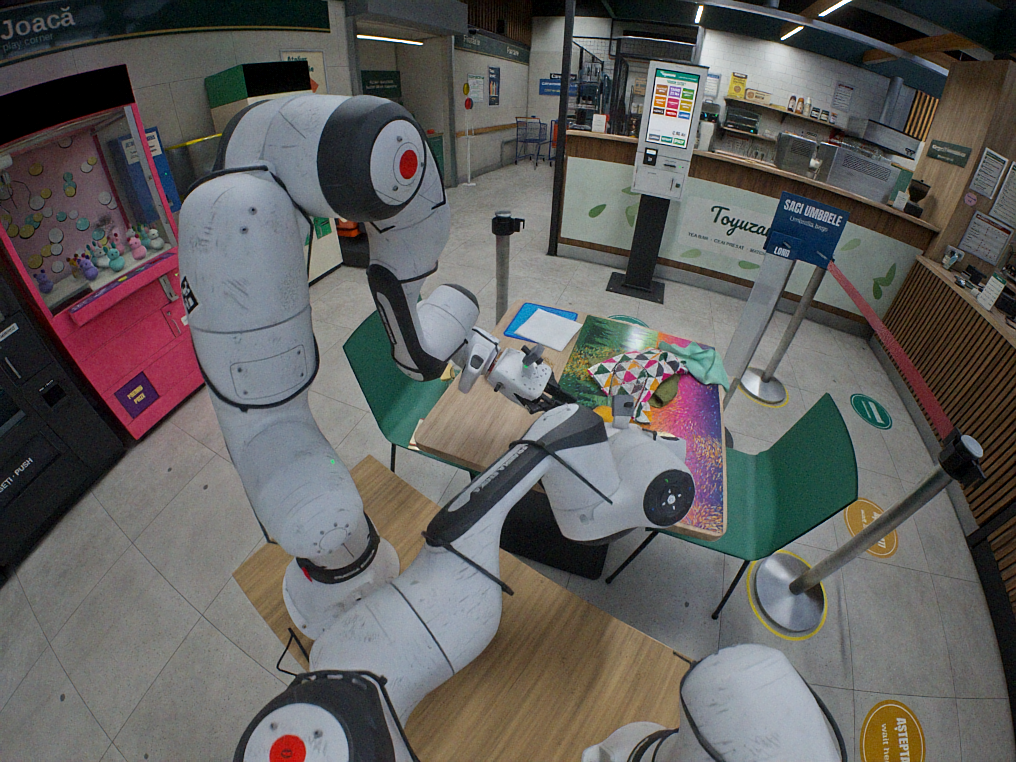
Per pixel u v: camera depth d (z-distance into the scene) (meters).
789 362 2.329
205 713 0.808
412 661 0.262
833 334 2.678
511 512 1.477
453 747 0.413
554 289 2.927
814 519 0.733
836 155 2.065
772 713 0.177
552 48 6.289
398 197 0.273
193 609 1.061
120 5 1.065
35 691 0.634
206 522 1.341
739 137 3.897
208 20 1.610
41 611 0.864
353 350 1.017
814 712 0.174
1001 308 1.406
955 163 1.626
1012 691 0.607
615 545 1.384
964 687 0.726
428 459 1.681
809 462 0.879
